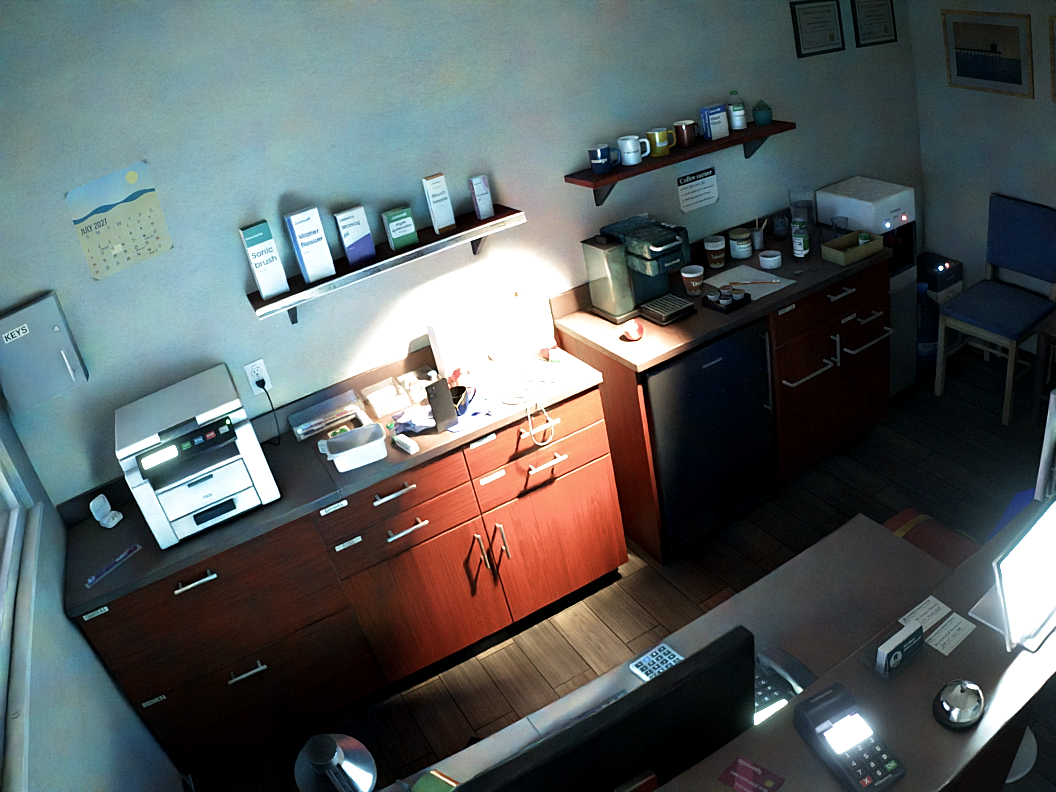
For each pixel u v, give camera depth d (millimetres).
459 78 2540
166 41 2057
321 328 2627
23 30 1824
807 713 1068
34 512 2104
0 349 2051
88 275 2192
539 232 2887
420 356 2816
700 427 2857
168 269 2314
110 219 2169
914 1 3317
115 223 2181
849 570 1788
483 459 2502
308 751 1091
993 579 1256
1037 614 1123
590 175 2780
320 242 2373
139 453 2070
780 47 3099
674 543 3008
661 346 2663
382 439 2360
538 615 2944
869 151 3552
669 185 3080
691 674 1135
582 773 1098
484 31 2517
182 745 2330
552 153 2799
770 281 2955
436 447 2389
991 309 3272
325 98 2361
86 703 1825
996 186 3390
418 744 2498
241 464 2195
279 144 2346
